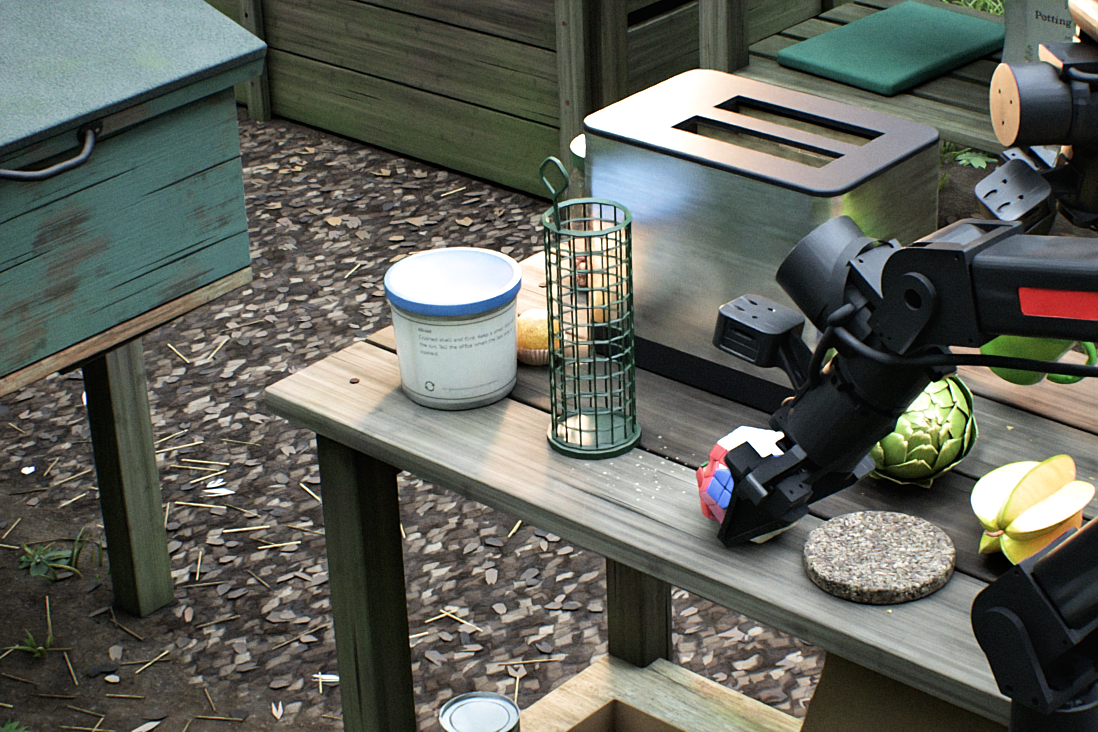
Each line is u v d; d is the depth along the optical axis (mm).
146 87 2344
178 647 2986
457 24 4220
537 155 4201
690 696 2366
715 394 1954
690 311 1936
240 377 3660
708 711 2341
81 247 2375
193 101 2436
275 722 2831
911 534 1715
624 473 1842
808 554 1698
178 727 2827
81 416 3562
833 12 4103
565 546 3176
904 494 1796
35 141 2256
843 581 1663
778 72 3837
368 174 4390
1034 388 1942
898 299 1405
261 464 3408
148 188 2422
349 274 3990
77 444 3483
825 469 1490
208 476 3377
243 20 4581
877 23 3957
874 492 1800
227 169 2499
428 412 1945
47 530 3261
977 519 1758
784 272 1479
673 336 1959
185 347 3764
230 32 2455
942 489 1800
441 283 1932
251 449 3448
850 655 1634
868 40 3880
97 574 3110
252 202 4291
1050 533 1684
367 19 4378
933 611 1648
